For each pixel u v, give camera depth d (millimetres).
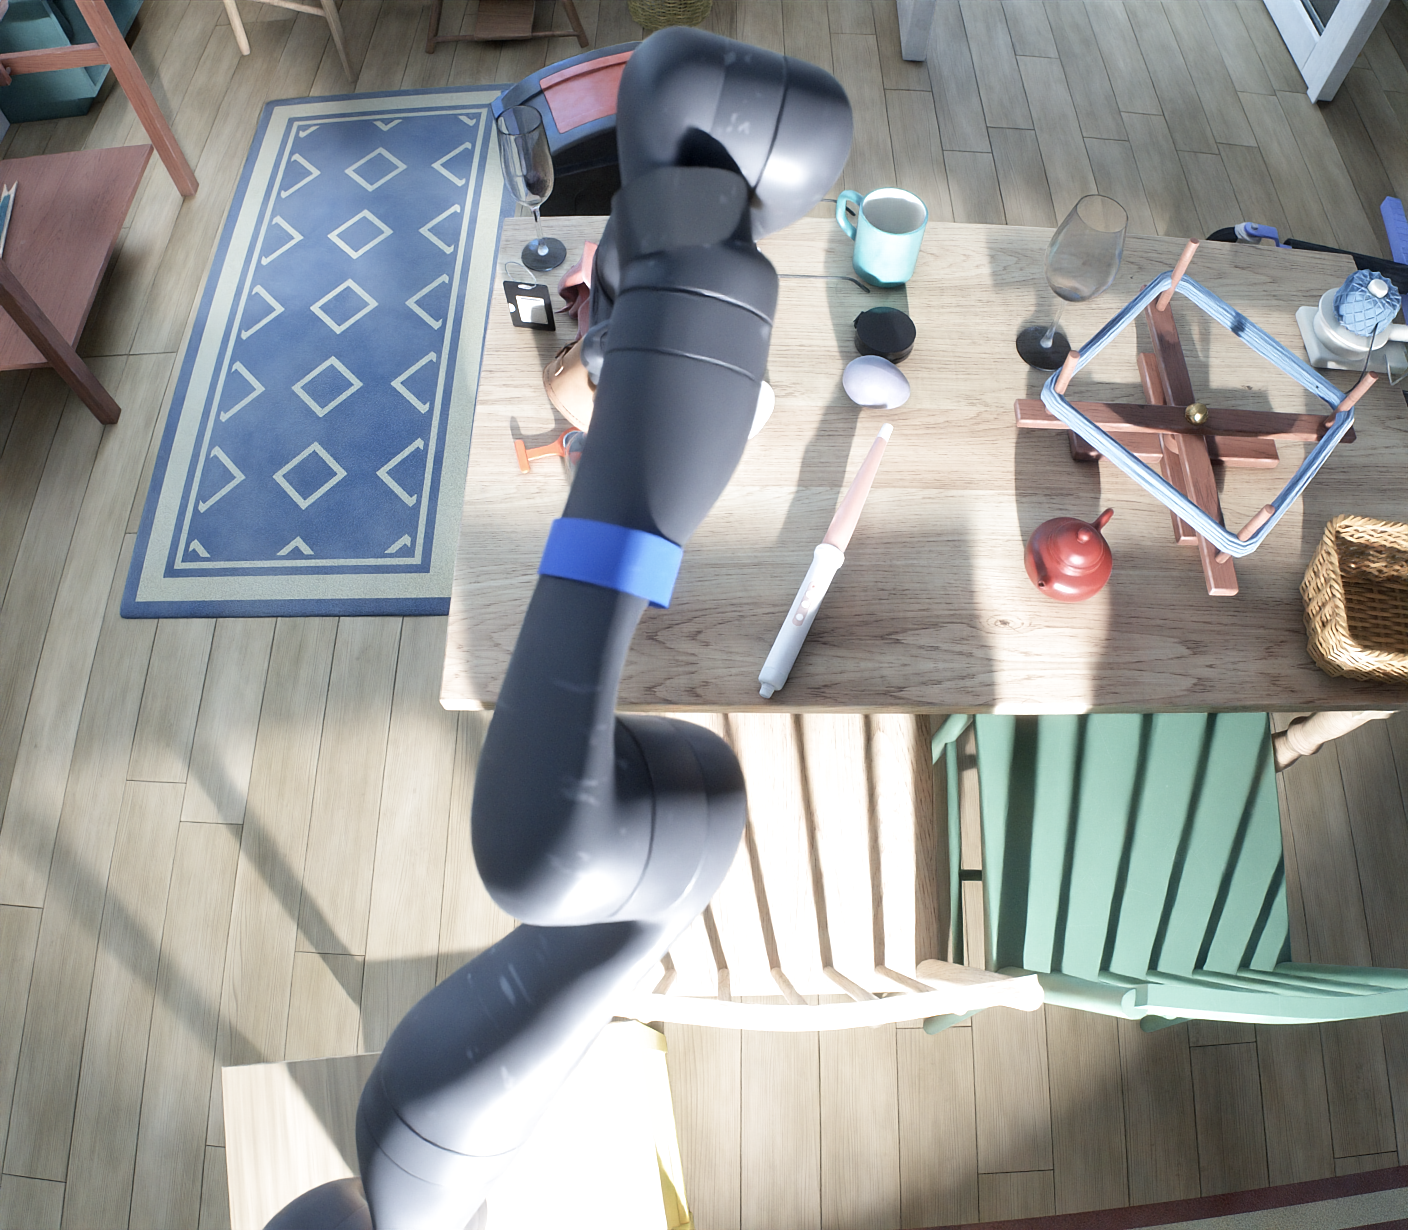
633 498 405
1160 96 2480
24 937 1633
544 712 403
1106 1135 1526
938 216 2279
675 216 402
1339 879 1684
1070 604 1078
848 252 1269
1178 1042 1582
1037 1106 1547
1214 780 1293
